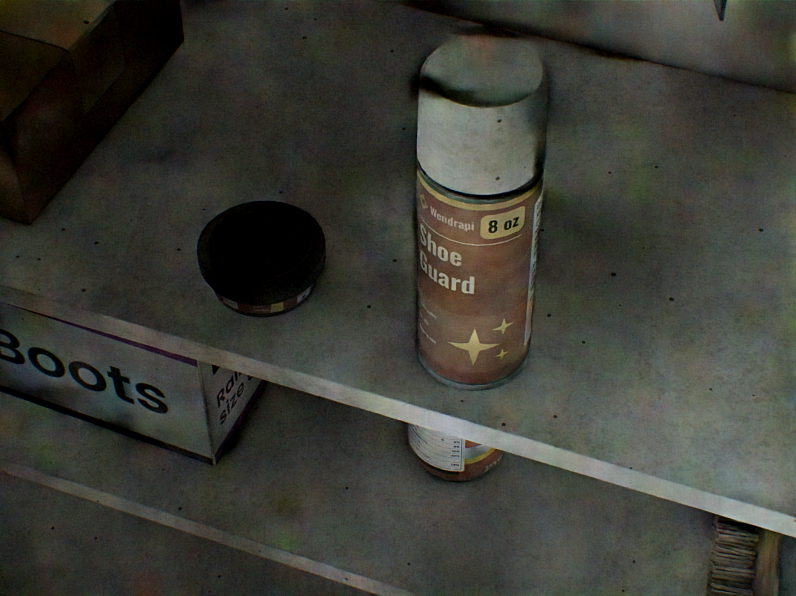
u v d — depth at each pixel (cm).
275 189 91.1
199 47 100.4
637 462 77.2
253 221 85.2
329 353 82.3
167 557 118.6
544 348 82.5
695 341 82.7
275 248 83.8
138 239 88.3
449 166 69.5
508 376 80.6
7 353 101.3
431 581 94.8
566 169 92.1
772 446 77.9
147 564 118.2
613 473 77.7
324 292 85.3
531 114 67.9
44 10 89.9
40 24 89.0
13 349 100.7
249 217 85.4
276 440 102.3
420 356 81.6
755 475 76.7
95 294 85.3
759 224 88.8
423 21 102.2
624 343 82.7
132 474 100.5
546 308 84.4
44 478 101.1
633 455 77.5
